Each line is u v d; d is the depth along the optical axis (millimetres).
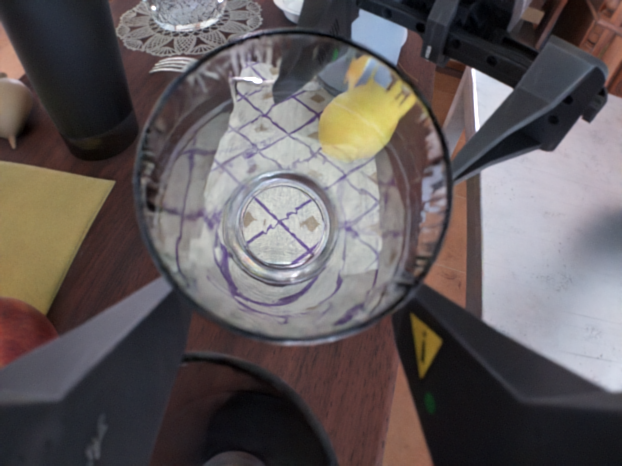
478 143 153
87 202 307
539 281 304
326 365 253
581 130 427
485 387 62
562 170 383
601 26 1166
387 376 252
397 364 260
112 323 69
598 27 1176
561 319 286
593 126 435
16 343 182
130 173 333
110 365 62
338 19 198
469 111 458
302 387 244
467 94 485
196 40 463
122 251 288
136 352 71
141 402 73
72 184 317
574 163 391
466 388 68
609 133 431
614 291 303
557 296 297
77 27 239
